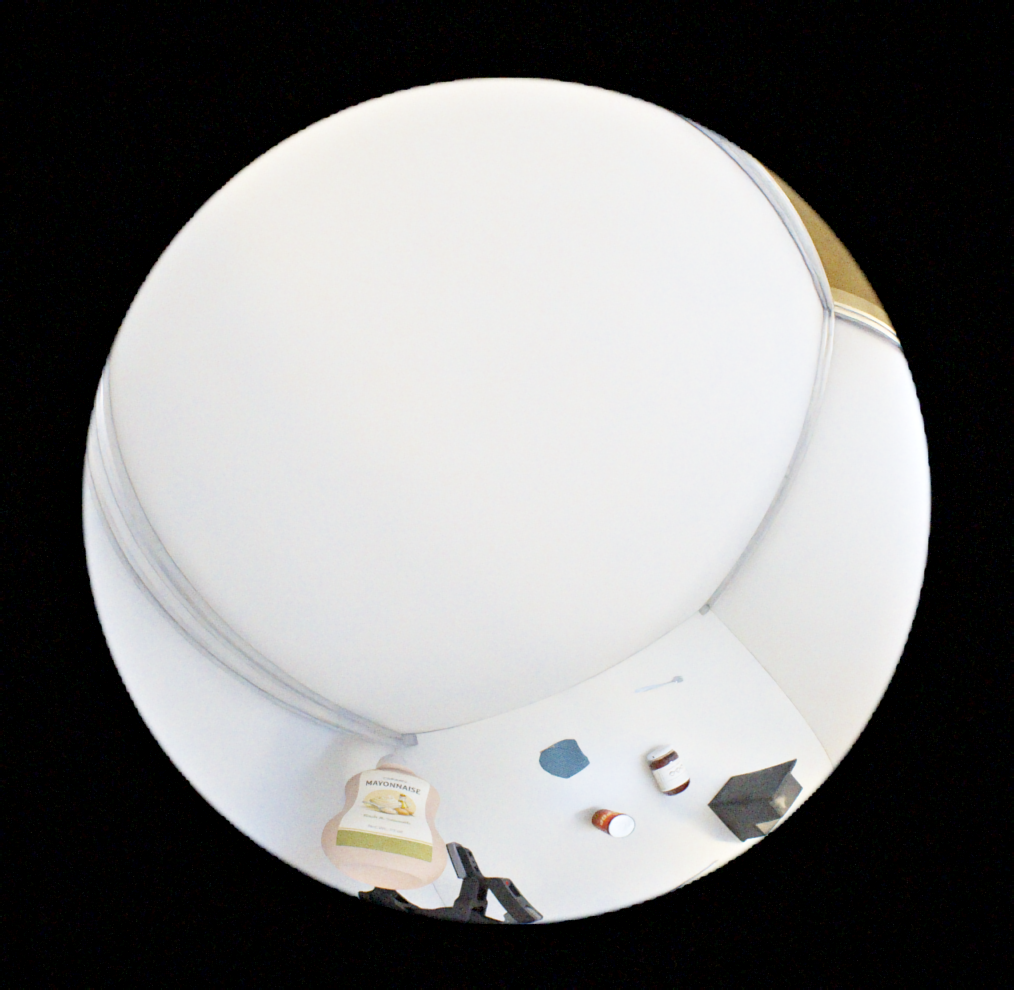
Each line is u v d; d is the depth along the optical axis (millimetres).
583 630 310
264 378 70
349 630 163
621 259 89
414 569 152
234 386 64
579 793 302
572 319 103
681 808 206
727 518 324
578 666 425
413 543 141
